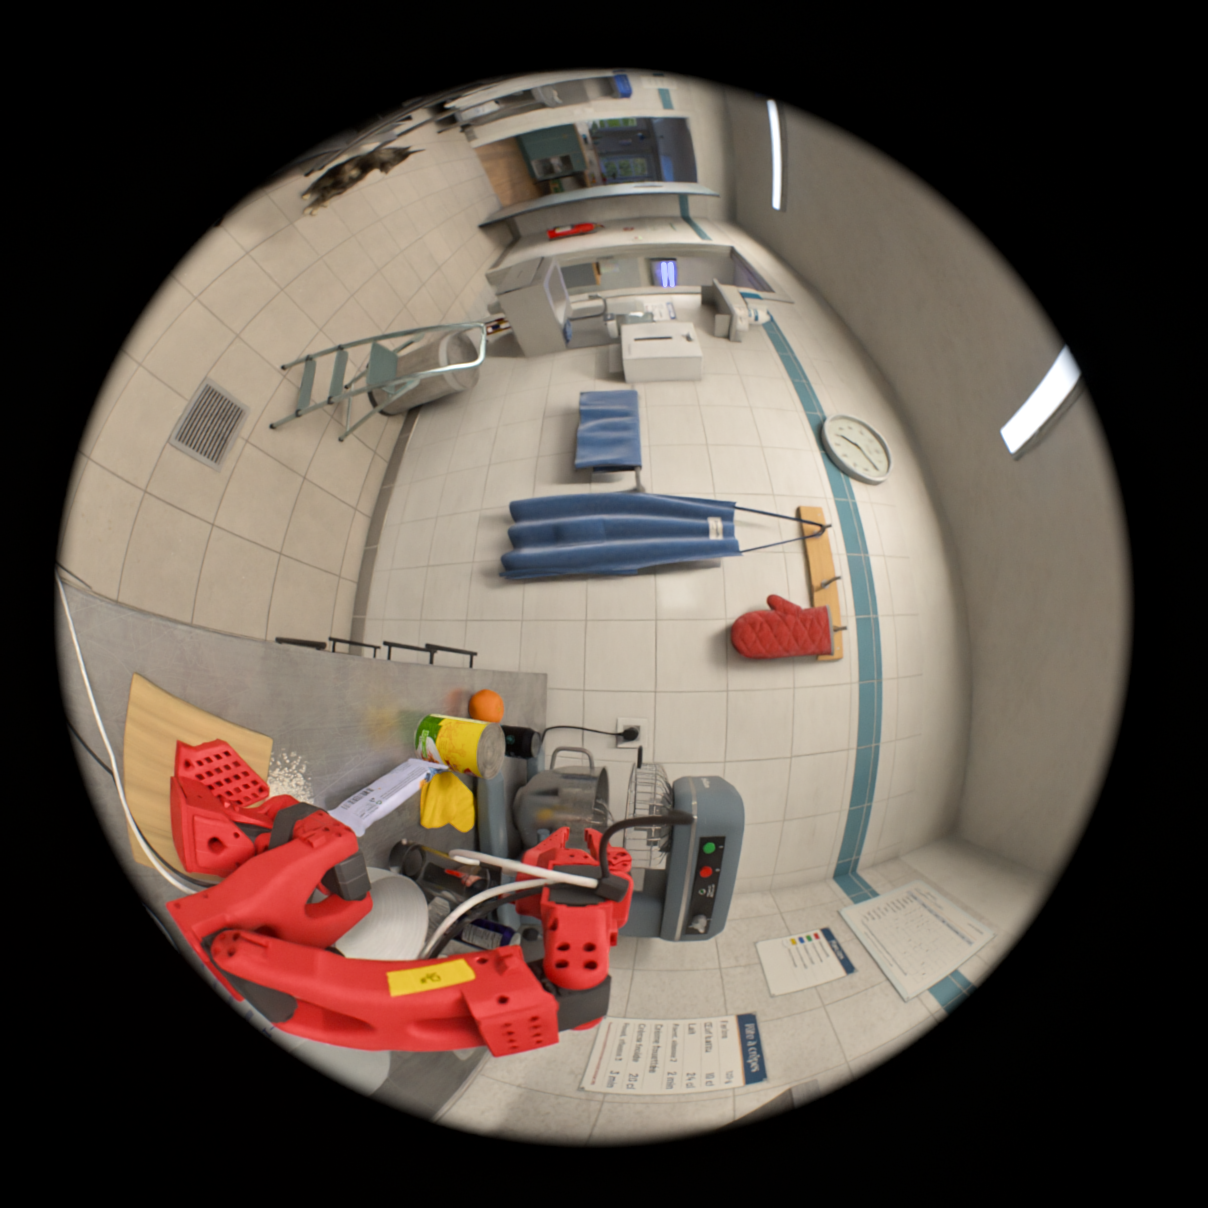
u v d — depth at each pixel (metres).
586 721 0.902
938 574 0.750
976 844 0.348
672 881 0.441
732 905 0.644
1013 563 0.432
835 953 0.309
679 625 0.909
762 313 0.979
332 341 0.770
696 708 0.854
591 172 1.915
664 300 1.242
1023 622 0.391
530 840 0.502
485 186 1.154
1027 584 0.370
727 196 1.241
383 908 0.219
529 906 0.133
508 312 1.004
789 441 0.956
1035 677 0.312
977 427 0.466
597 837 0.210
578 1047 0.193
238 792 0.112
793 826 0.716
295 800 0.147
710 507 0.887
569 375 1.197
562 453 1.104
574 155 1.389
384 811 0.244
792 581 0.869
